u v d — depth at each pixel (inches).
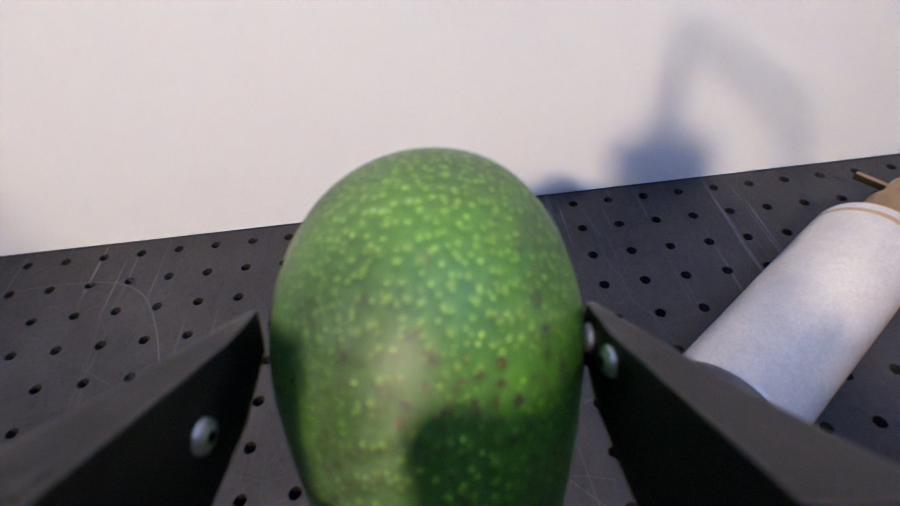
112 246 14.54
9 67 10.88
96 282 13.62
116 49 10.81
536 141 13.49
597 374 3.93
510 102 12.59
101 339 12.33
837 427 9.82
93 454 2.45
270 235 14.45
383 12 10.78
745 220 13.68
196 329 12.35
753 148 14.41
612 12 11.27
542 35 11.47
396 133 12.90
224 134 12.45
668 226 13.71
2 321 12.91
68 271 13.97
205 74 11.36
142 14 10.38
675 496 2.98
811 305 9.10
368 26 10.96
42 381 11.64
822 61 12.68
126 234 14.38
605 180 14.70
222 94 11.73
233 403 3.65
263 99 11.91
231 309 12.70
